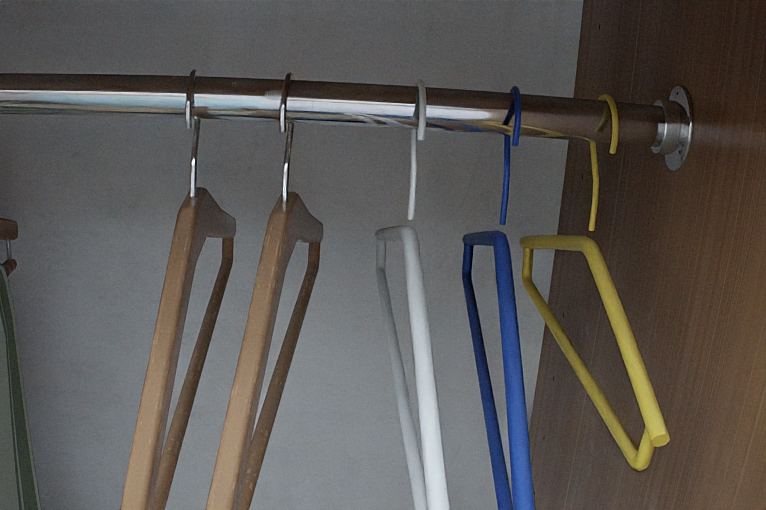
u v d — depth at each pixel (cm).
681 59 52.9
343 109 51.5
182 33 80.2
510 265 53.0
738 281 43.6
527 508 39.7
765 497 38.5
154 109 51.5
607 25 70.1
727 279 45.0
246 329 46.5
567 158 83.0
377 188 85.6
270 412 53.0
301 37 80.5
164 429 43.0
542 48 81.0
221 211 64.9
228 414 42.4
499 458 49.4
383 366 92.3
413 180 54.2
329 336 91.0
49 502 98.4
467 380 92.9
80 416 94.3
